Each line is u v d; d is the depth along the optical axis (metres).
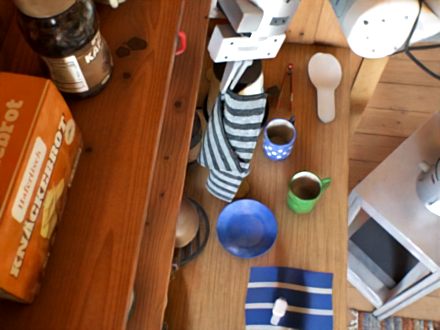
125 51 0.655
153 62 0.647
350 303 2.121
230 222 1.326
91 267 0.542
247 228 1.320
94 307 0.525
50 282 0.536
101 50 0.590
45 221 0.521
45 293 0.532
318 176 1.381
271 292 1.257
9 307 0.527
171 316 1.239
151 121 0.612
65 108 0.531
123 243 0.552
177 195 0.873
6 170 0.452
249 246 1.301
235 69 0.909
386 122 2.464
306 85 1.499
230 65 0.910
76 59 0.561
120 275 0.538
